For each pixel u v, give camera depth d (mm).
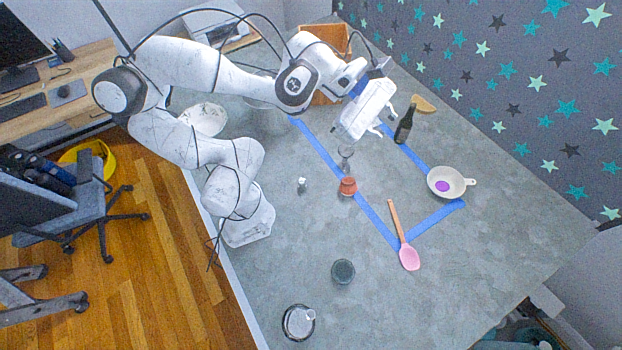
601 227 974
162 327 1649
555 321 1514
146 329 1647
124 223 2009
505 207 1050
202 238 1928
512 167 1140
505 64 1010
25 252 1924
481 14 999
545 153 1039
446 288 911
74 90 1682
